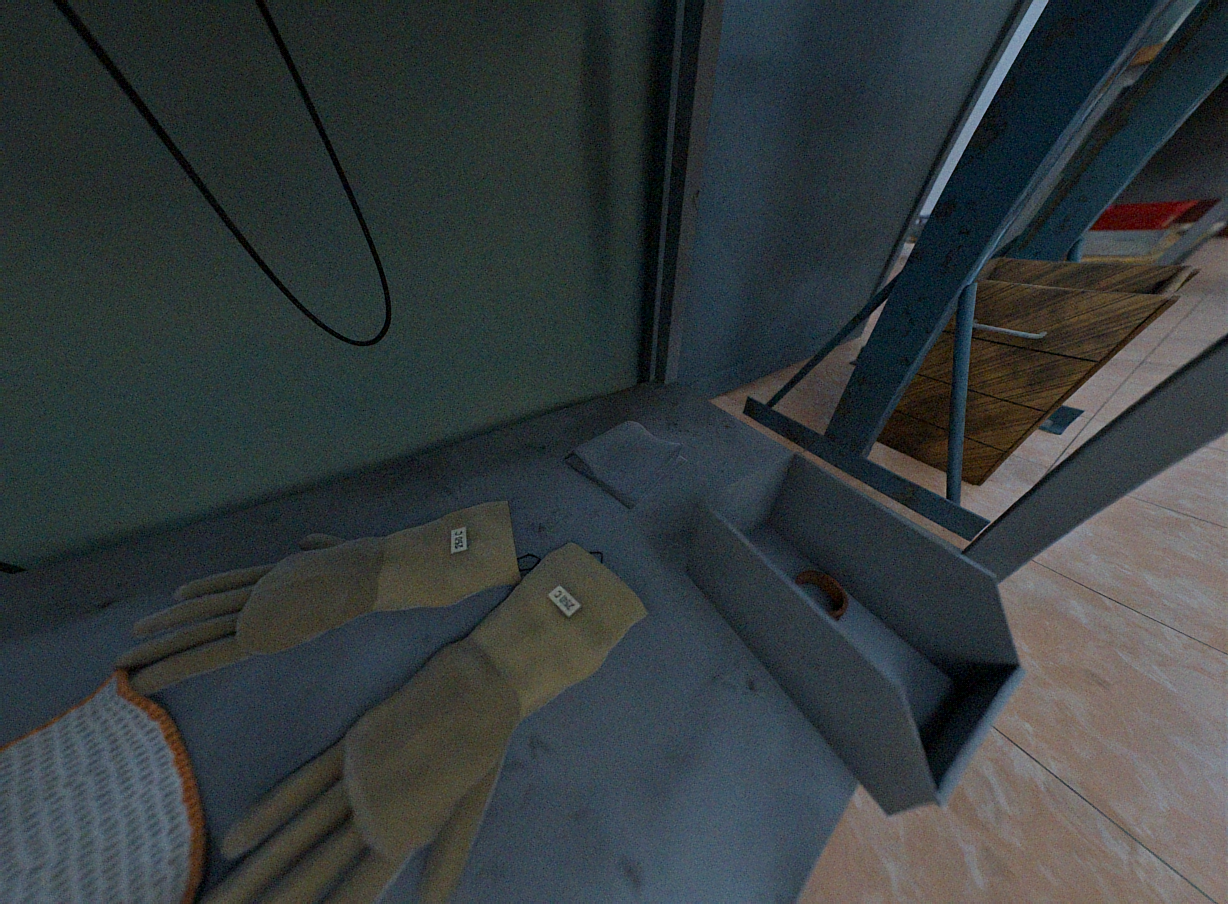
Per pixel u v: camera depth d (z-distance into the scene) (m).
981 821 0.447
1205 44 0.823
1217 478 0.956
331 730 0.310
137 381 0.470
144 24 0.381
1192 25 0.832
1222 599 0.701
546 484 0.543
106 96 0.386
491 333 0.672
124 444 0.492
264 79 0.418
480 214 0.572
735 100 0.705
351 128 0.461
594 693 0.334
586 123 0.600
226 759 0.300
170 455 0.517
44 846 0.276
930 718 0.333
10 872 0.270
